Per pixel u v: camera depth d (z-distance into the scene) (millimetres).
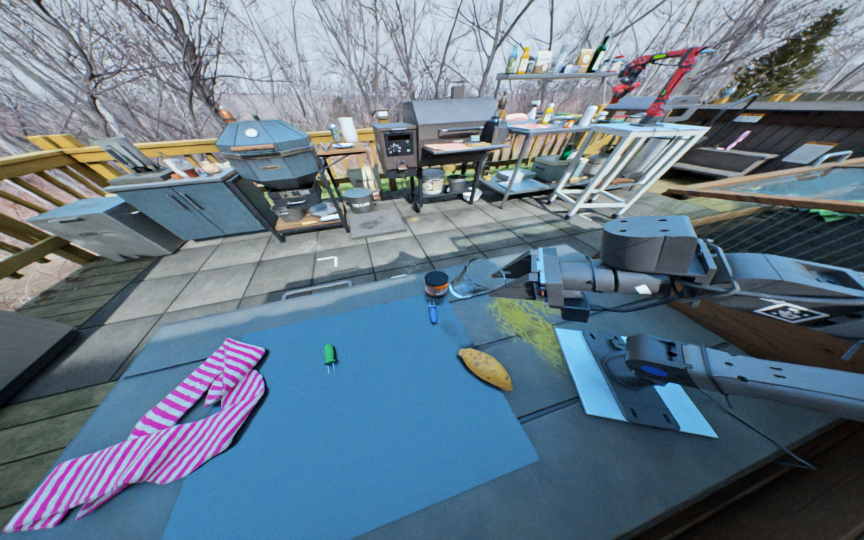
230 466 317
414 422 353
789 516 309
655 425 327
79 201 1507
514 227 1882
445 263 1503
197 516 279
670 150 2276
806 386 221
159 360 457
